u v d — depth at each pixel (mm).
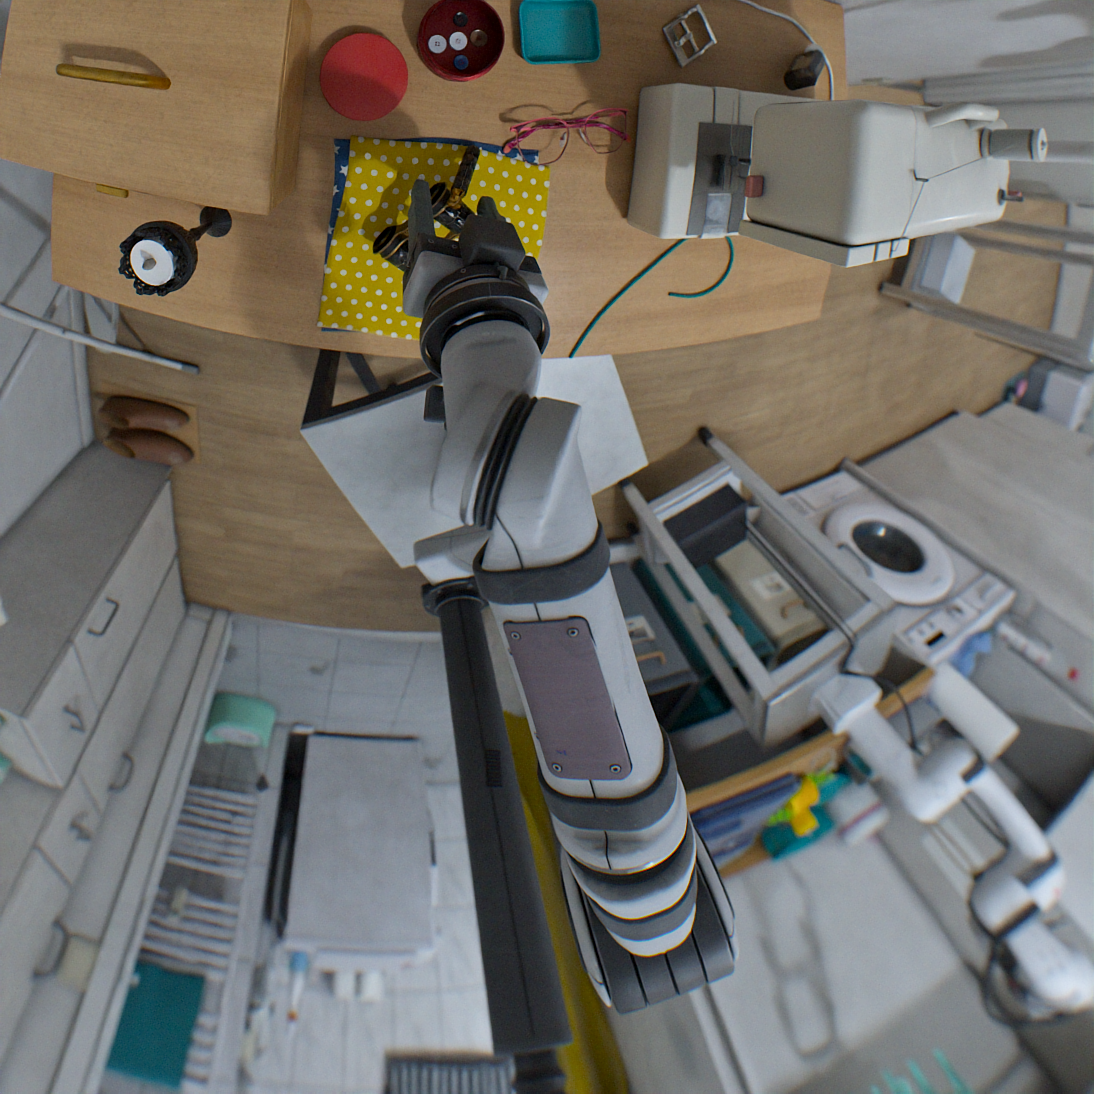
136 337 1085
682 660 468
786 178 227
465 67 423
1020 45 358
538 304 203
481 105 425
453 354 184
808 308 391
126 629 536
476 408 138
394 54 415
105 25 326
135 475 933
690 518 754
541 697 62
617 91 427
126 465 963
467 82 428
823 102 209
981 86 881
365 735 779
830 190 188
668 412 1045
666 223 340
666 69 430
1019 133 136
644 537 807
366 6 437
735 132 346
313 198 415
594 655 67
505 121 424
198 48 324
